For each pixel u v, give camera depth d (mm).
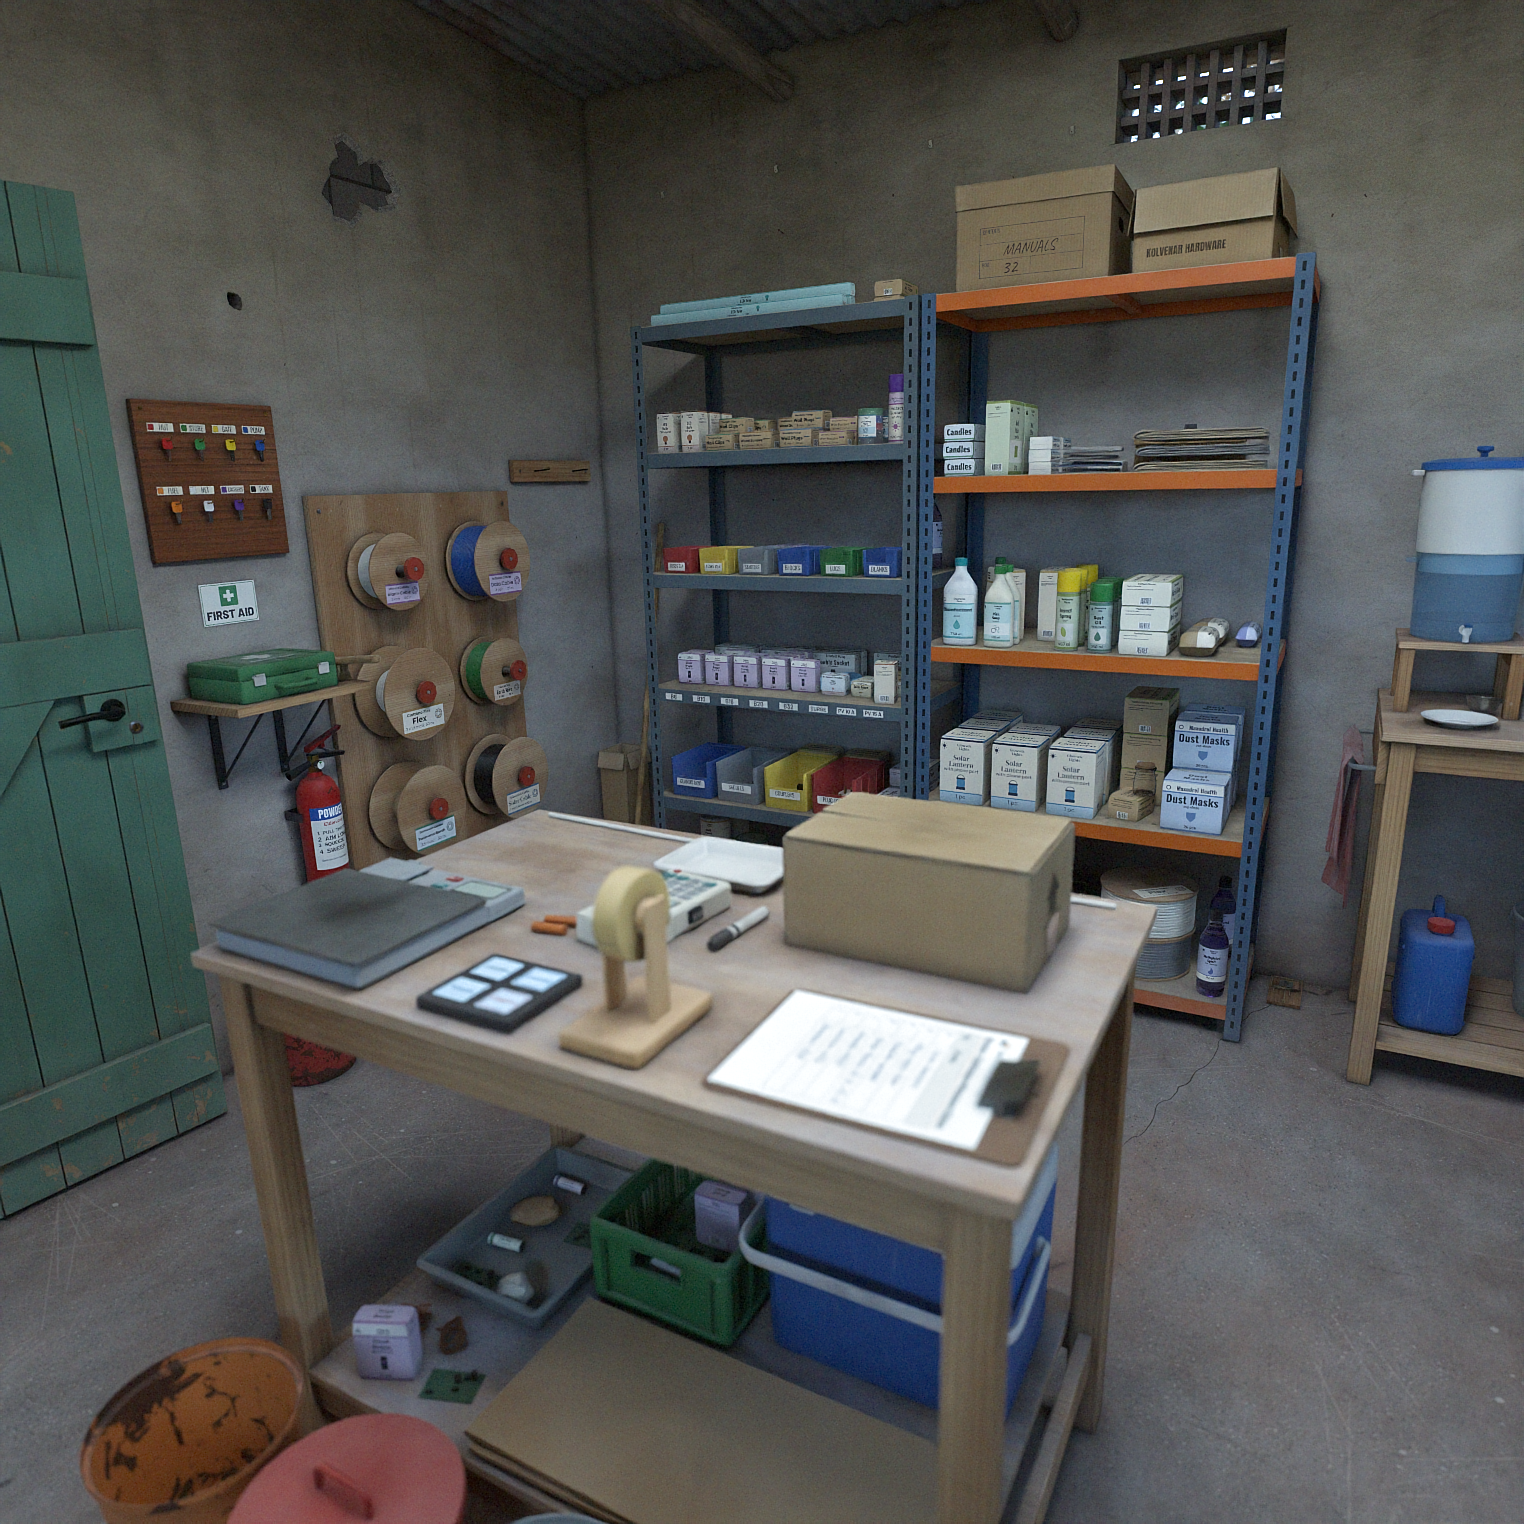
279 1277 1509
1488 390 2535
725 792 3378
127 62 2245
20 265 1965
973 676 3324
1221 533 2895
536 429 3494
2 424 1977
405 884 1490
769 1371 1517
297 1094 2620
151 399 2353
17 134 2078
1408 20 2443
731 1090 1034
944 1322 956
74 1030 2223
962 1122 972
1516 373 2501
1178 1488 1536
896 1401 1461
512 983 1241
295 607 2759
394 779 3054
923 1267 1390
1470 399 2557
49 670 2076
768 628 3645
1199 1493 1527
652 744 3433
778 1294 1532
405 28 2866
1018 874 1188
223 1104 2513
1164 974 2876
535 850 1749
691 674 3412
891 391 2817
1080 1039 1117
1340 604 2795
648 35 3058
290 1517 1147
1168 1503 1513
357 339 2840
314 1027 1338
